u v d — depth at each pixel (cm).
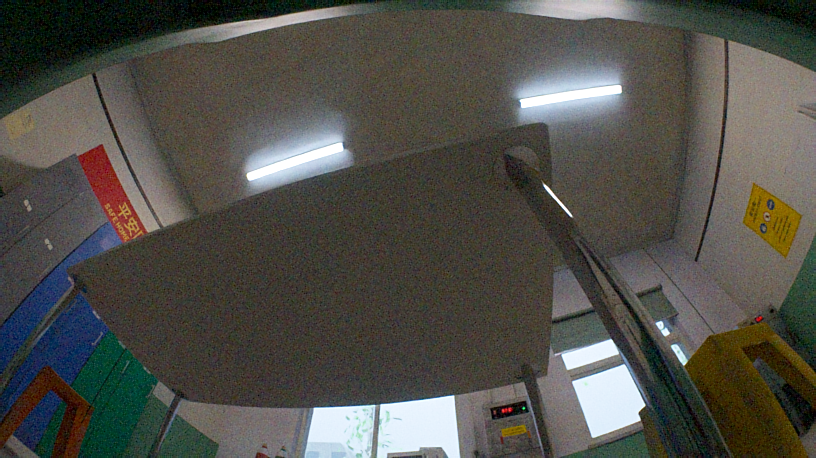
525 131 50.0
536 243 61.8
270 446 260.2
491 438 213.4
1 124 86.7
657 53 249.0
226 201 335.0
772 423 19.3
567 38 251.0
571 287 358.7
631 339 19.4
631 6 7.6
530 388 79.0
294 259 63.0
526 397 236.5
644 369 17.2
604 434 209.3
